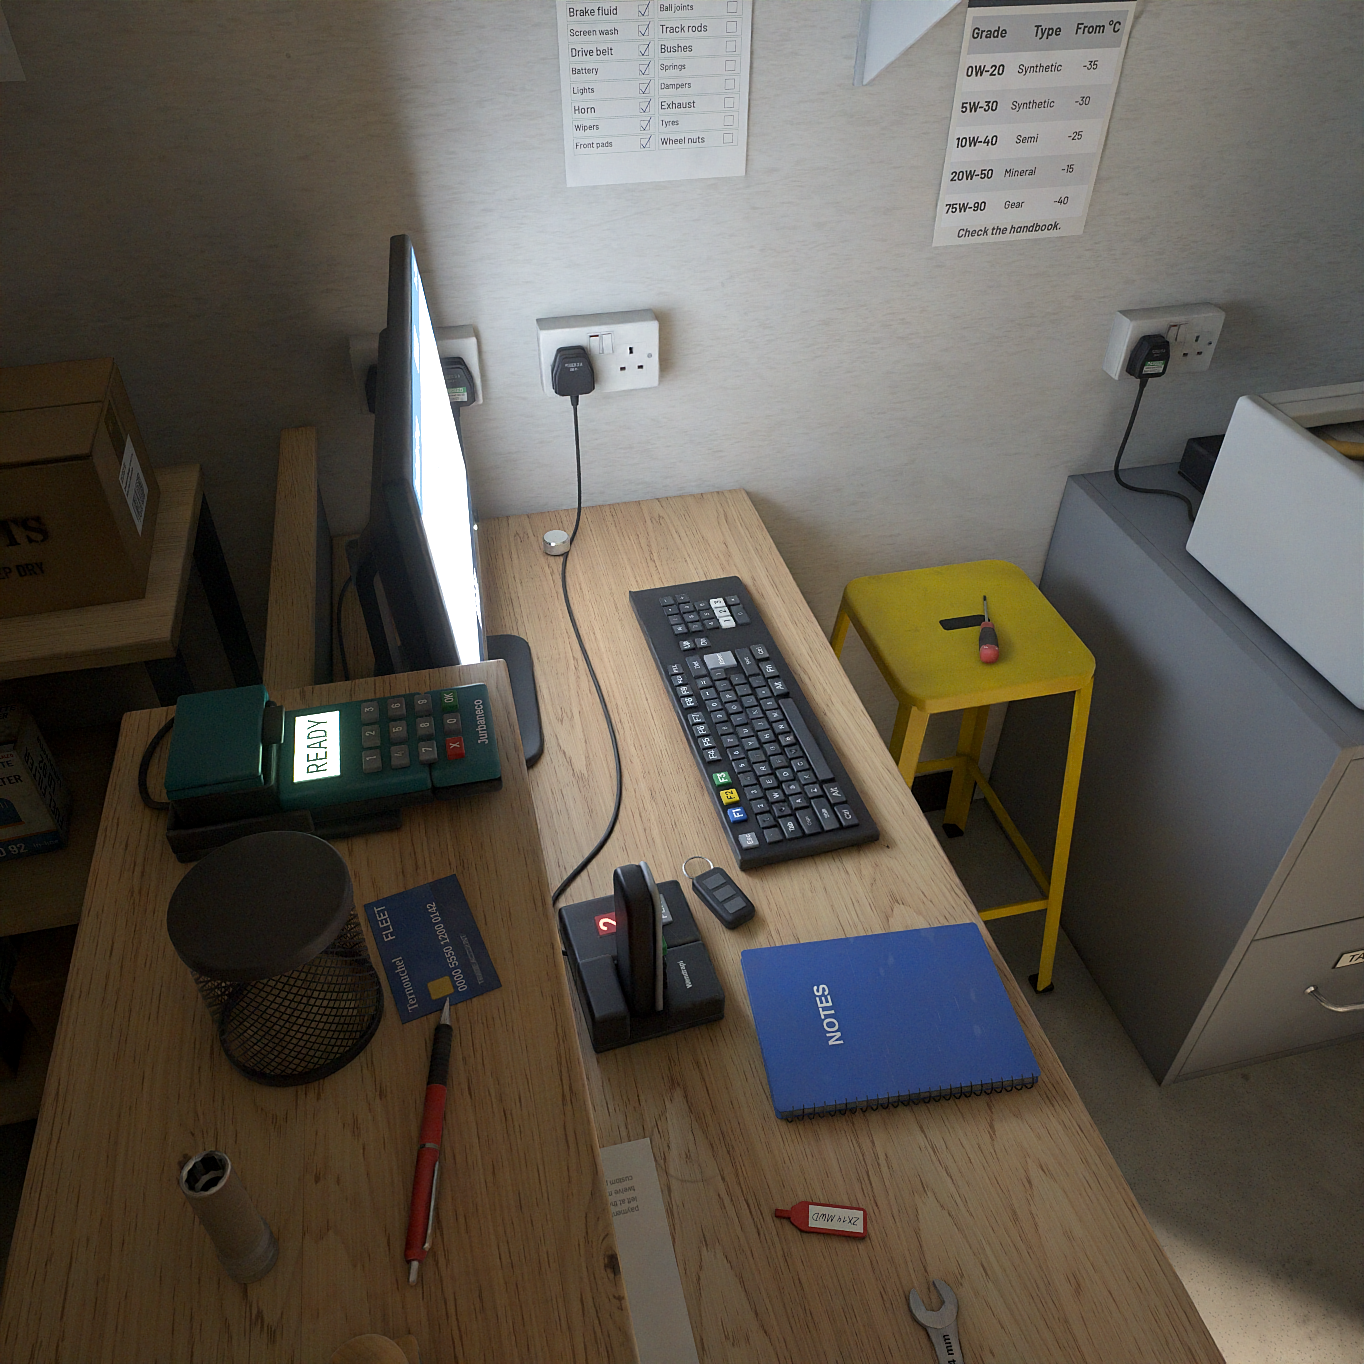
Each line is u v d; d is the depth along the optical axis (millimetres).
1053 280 1483
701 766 1110
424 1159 512
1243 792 1406
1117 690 1647
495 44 1157
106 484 1076
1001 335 1518
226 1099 545
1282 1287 1477
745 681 1207
